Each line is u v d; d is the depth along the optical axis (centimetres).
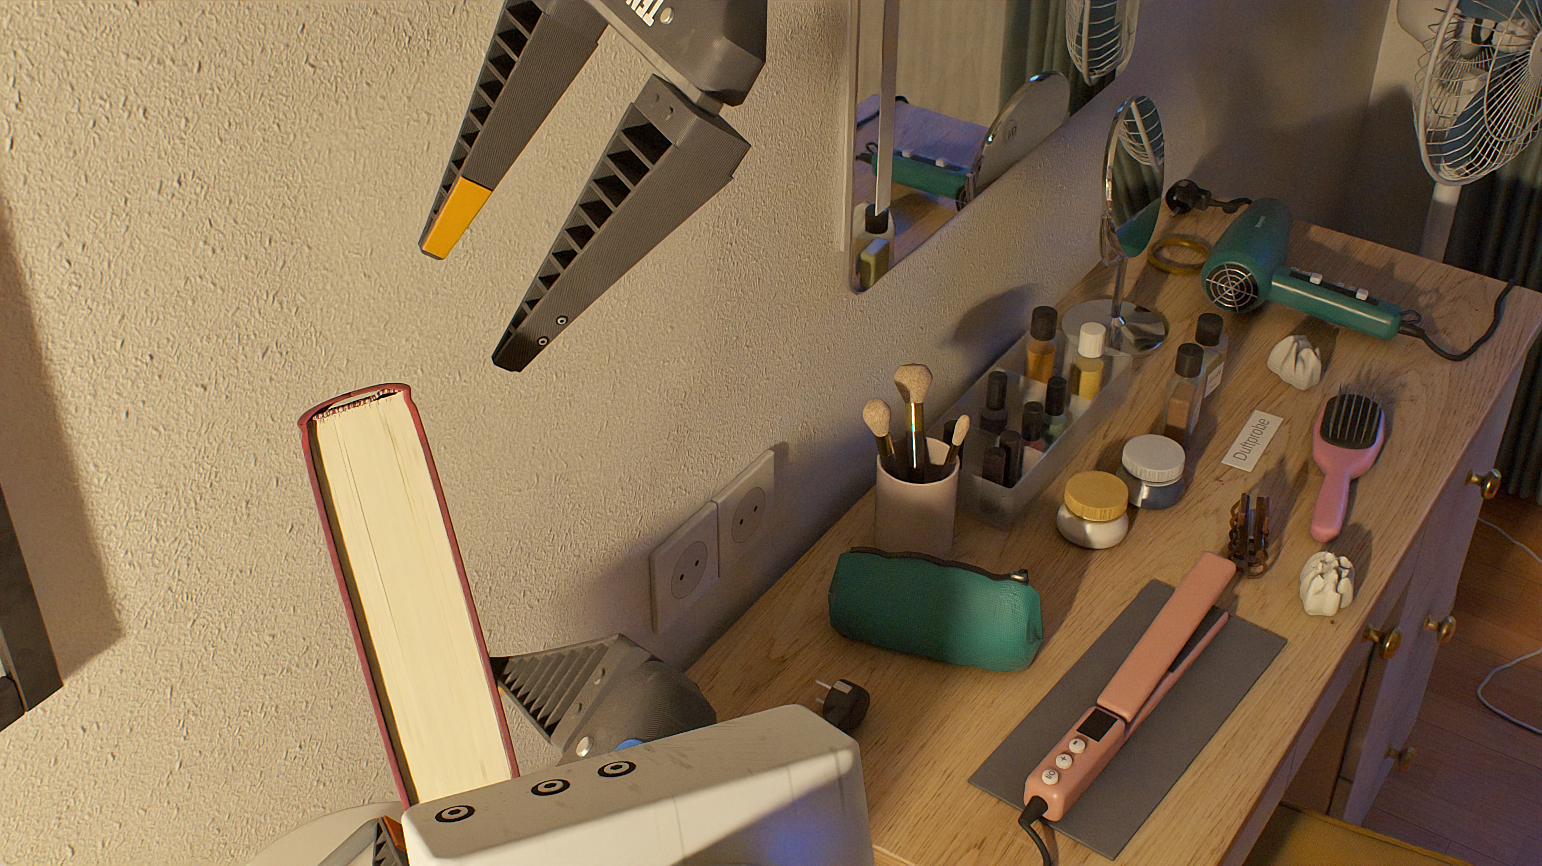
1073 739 140.2
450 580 58.9
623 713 48.9
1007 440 166.3
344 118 98.5
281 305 99.3
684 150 58.5
